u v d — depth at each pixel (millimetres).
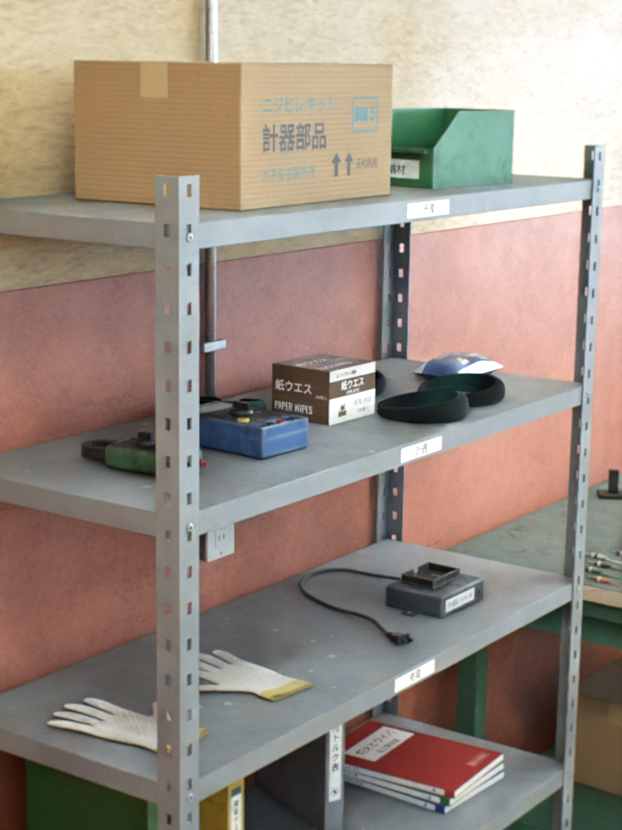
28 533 2615
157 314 2141
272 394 2799
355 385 2782
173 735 2245
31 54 2487
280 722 2491
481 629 2913
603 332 4206
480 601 3065
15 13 2450
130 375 2762
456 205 2646
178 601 2200
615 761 3866
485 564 3291
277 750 2439
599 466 4293
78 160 2441
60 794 2514
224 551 2974
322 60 3084
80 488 2318
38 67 2502
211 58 2794
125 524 2239
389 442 2625
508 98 3663
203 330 2902
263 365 3058
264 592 3098
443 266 3529
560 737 3294
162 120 2344
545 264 3903
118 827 2452
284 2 2968
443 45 3417
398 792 3117
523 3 3661
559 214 3929
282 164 2365
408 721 3488
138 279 2746
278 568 3183
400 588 3006
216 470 2430
